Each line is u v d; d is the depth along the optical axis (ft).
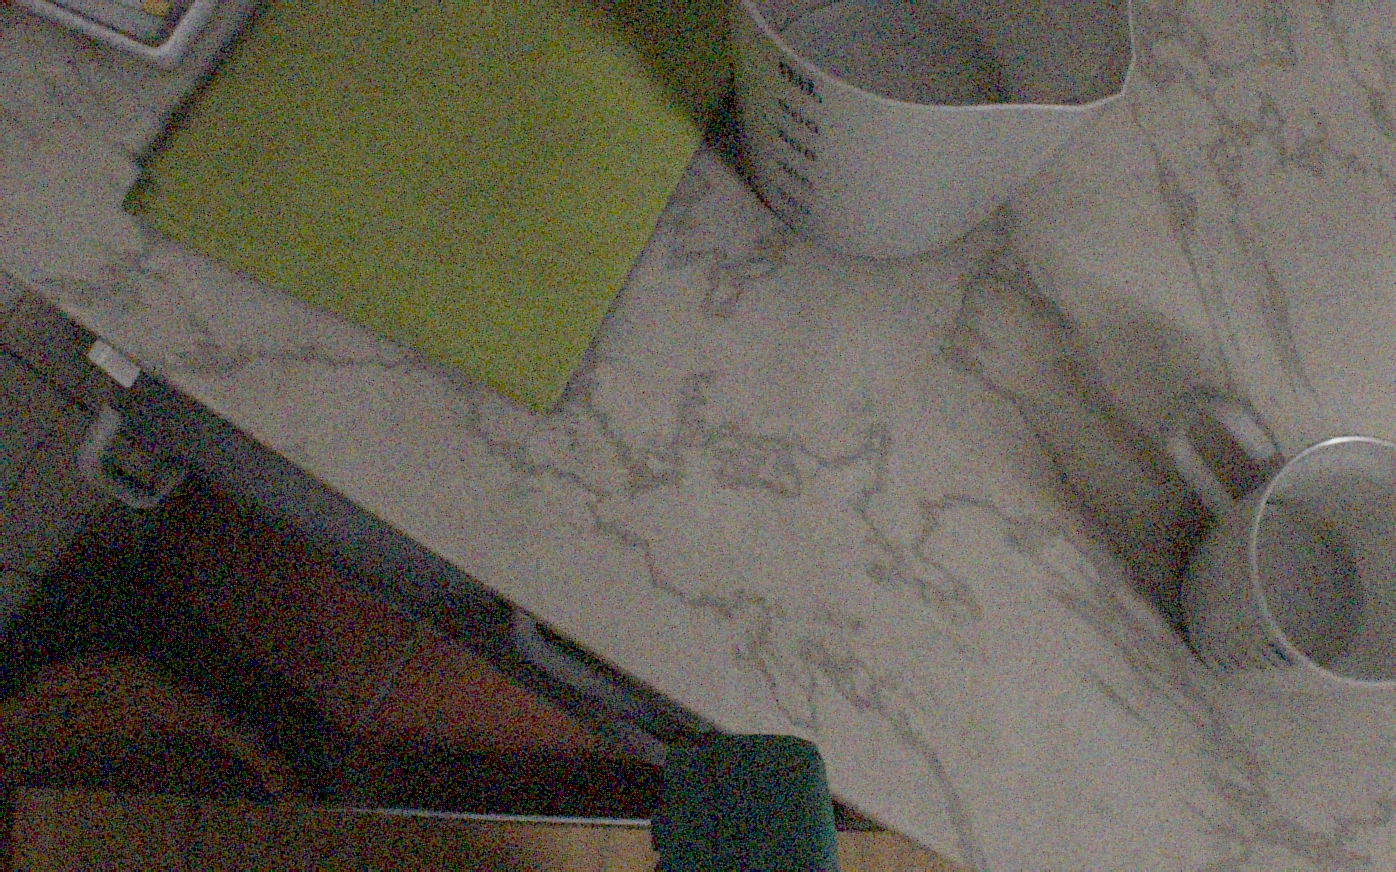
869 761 1.569
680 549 1.628
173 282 1.705
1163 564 1.627
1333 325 1.704
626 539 1.631
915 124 1.313
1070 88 1.491
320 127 1.733
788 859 0.273
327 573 4.582
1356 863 1.537
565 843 1.767
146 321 1.692
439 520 1.634
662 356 1.686
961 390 1.678
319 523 2.436
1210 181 1.751
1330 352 1.695
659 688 1.594
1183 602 1.589
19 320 3.289
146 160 1.747
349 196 1.707
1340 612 1.594
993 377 1.683
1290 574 1.611
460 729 4.461
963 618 1.610
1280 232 1.735
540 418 1.666
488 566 1.621
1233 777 1.564
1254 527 1.351
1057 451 1.661
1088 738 1.576
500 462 1.652
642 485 1.647
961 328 1.698
